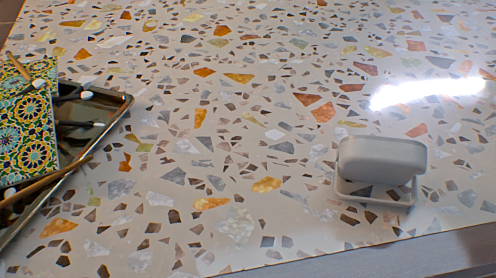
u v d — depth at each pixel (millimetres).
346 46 695
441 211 434
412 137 522
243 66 647
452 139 520
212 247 402
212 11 796
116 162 489
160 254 396
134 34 726
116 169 480
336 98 584
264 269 385
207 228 418
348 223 423
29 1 834
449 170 479
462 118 551
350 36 721
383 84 611
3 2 834
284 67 645
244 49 687
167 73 632
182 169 480
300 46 694
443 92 596
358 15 783
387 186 461
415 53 678
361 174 445
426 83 613
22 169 439
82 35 724
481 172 477
